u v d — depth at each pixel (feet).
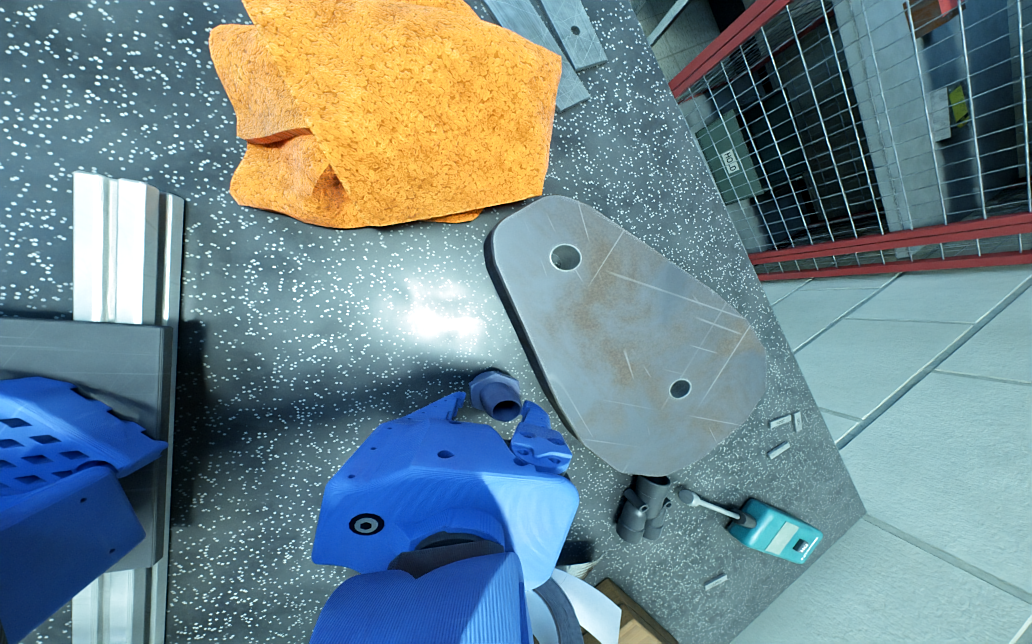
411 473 0.216
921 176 2.439
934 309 2.115
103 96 0.377
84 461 0.327
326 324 0.497
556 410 0.633
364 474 0.228
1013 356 1.583
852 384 1.868
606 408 0.605
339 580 0.578
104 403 0.363
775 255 3.319
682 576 0.907
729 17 3.716
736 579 1.000
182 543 0.487
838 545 1.224
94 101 0.375
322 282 0.485
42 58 0.357
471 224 0.542
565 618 0.564
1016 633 0.875
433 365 0.564
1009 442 1.273
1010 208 2.802
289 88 0.315
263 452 0.500
